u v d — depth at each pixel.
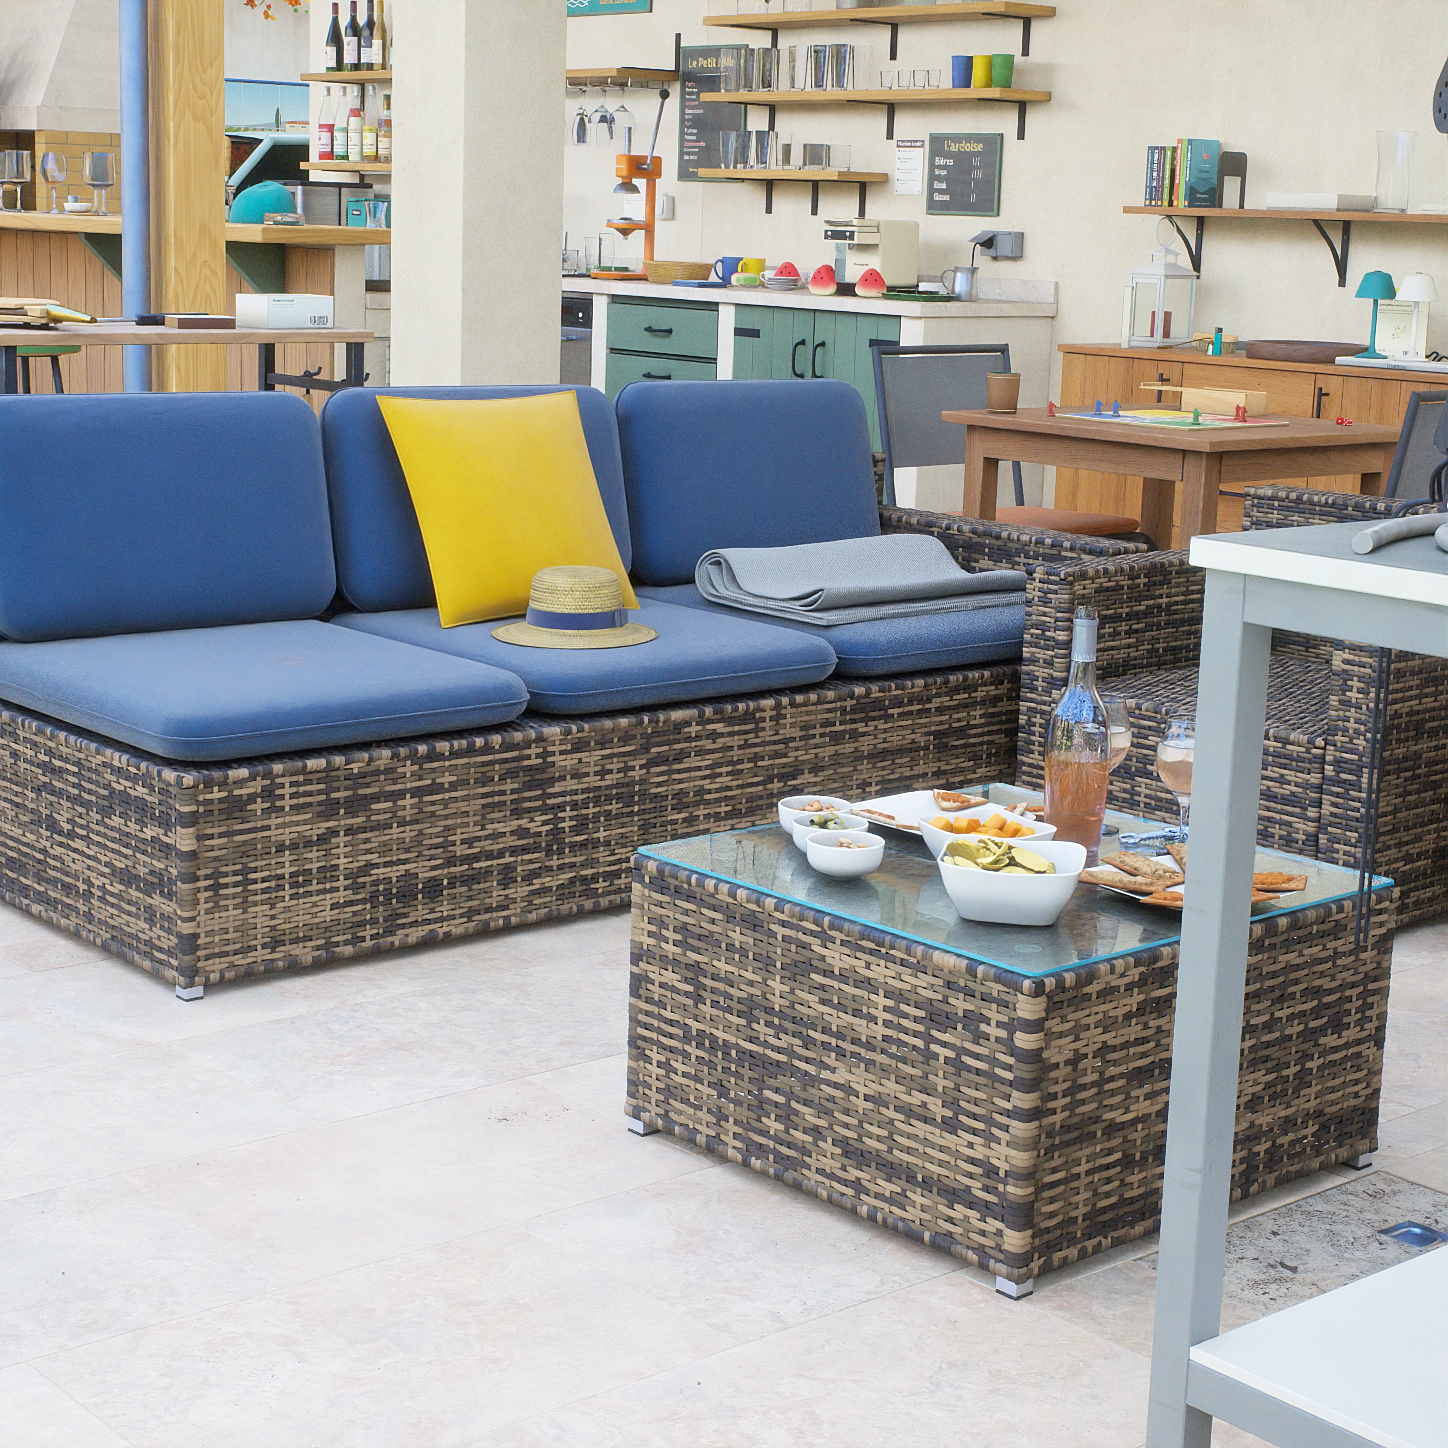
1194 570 4.871
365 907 3.961
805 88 9.024
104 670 3.987
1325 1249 3.008
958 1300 2.831
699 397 5.086
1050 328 8.272
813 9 8.952
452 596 4.485
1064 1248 2.872
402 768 3.961
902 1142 2.933
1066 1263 2.877
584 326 9.170
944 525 5.286
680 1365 2.651
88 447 4.223
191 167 5.931
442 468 4.528
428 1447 2.459
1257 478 5.356
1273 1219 3.093
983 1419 2.553
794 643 4.496
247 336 4.645
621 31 9.745
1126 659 4.774
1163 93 7.846
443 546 4.499
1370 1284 2.329
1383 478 5.652
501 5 6.041
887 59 8.709
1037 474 8.349
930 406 6.149
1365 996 3.195
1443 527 2.057
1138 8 7.883
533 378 6.285
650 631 4.482
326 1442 2.462
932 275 8.626
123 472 4.260
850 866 3.083
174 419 4.331
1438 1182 3.229
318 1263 2.873
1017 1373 2.657
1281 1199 3.156
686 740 4.334
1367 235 7.351
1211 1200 2.173
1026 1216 2.839
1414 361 6.891
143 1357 2.627
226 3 17.988
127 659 4.073
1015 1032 2.785
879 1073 2.949
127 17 5.820
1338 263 7.396
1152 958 2.888
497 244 6.148
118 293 7.981
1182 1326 2.192
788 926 3.038
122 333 4.484
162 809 3.769
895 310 7.937
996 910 2.931
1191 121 7.777
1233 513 7.302
